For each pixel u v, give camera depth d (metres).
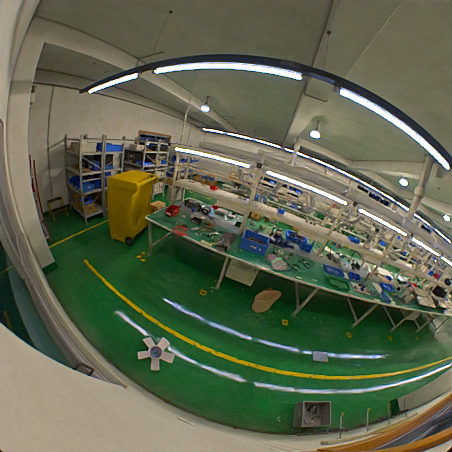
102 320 1.190
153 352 1.106
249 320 1.833
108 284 1.676
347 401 0.578
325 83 1.027
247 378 1.052
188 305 1.862
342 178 6.906
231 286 2.398
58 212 2.494
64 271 1.450
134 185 2.090
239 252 2.033
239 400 0.805
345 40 0.404
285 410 0.671
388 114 0.488
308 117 2.178
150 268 2.267
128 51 1.197
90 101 2.251
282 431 0.446
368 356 1.101
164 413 0.271
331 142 3.770
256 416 0.635
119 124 3.445
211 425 0.371
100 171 2.586
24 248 0.587
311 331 1.701
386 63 0.450
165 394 0.737
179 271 2.416
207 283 2.340
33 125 1.235
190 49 1.289
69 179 2.604
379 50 0.385
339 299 2.390
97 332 1.031
